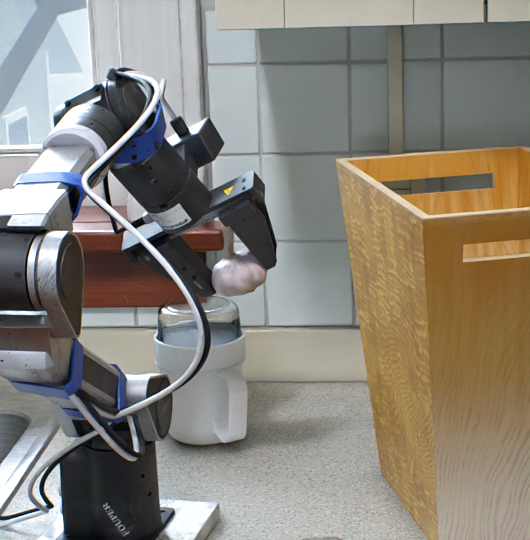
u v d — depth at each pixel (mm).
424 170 1432
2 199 1054
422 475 1281
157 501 1296
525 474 1250
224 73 1691
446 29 1652
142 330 1773
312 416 1643
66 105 1214
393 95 1662
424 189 1659
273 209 1726
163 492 1435
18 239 1012
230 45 1681
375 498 1401
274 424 1621
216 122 1706
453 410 1210
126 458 1137
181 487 1447
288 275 1745
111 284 1760
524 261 1165
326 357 1756
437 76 1666
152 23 1672
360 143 1695
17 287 1002
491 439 1229
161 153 1245
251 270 1334
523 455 1242
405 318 1245
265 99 1693
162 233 1310
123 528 1275
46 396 1143
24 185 1078
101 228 1717
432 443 1224
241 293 1347
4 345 1046
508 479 1249
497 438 1230
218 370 1524
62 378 1071
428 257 1147
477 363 1196
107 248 1705
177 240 1335
